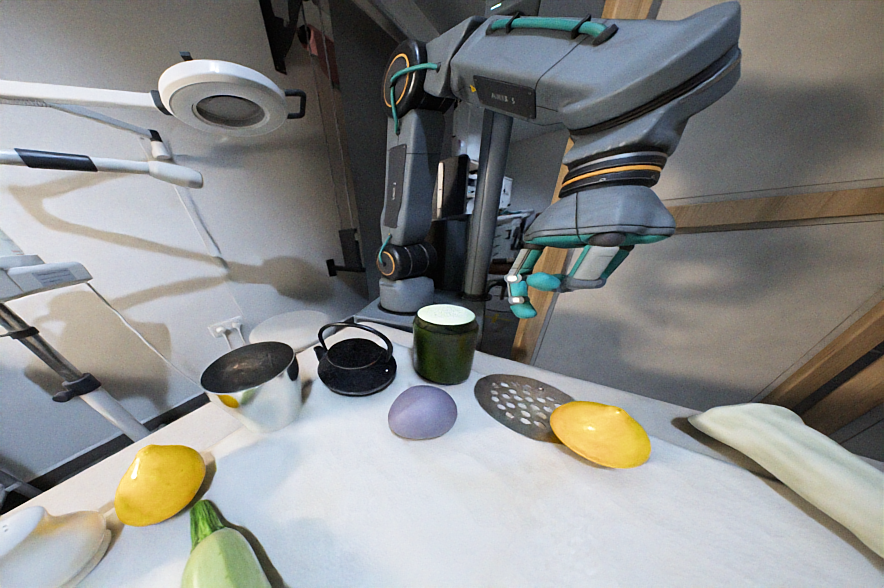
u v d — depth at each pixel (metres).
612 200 0.171
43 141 0.610
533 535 0.151
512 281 0.252
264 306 1.211
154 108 0.412
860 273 0.290
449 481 0.187
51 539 0.143
